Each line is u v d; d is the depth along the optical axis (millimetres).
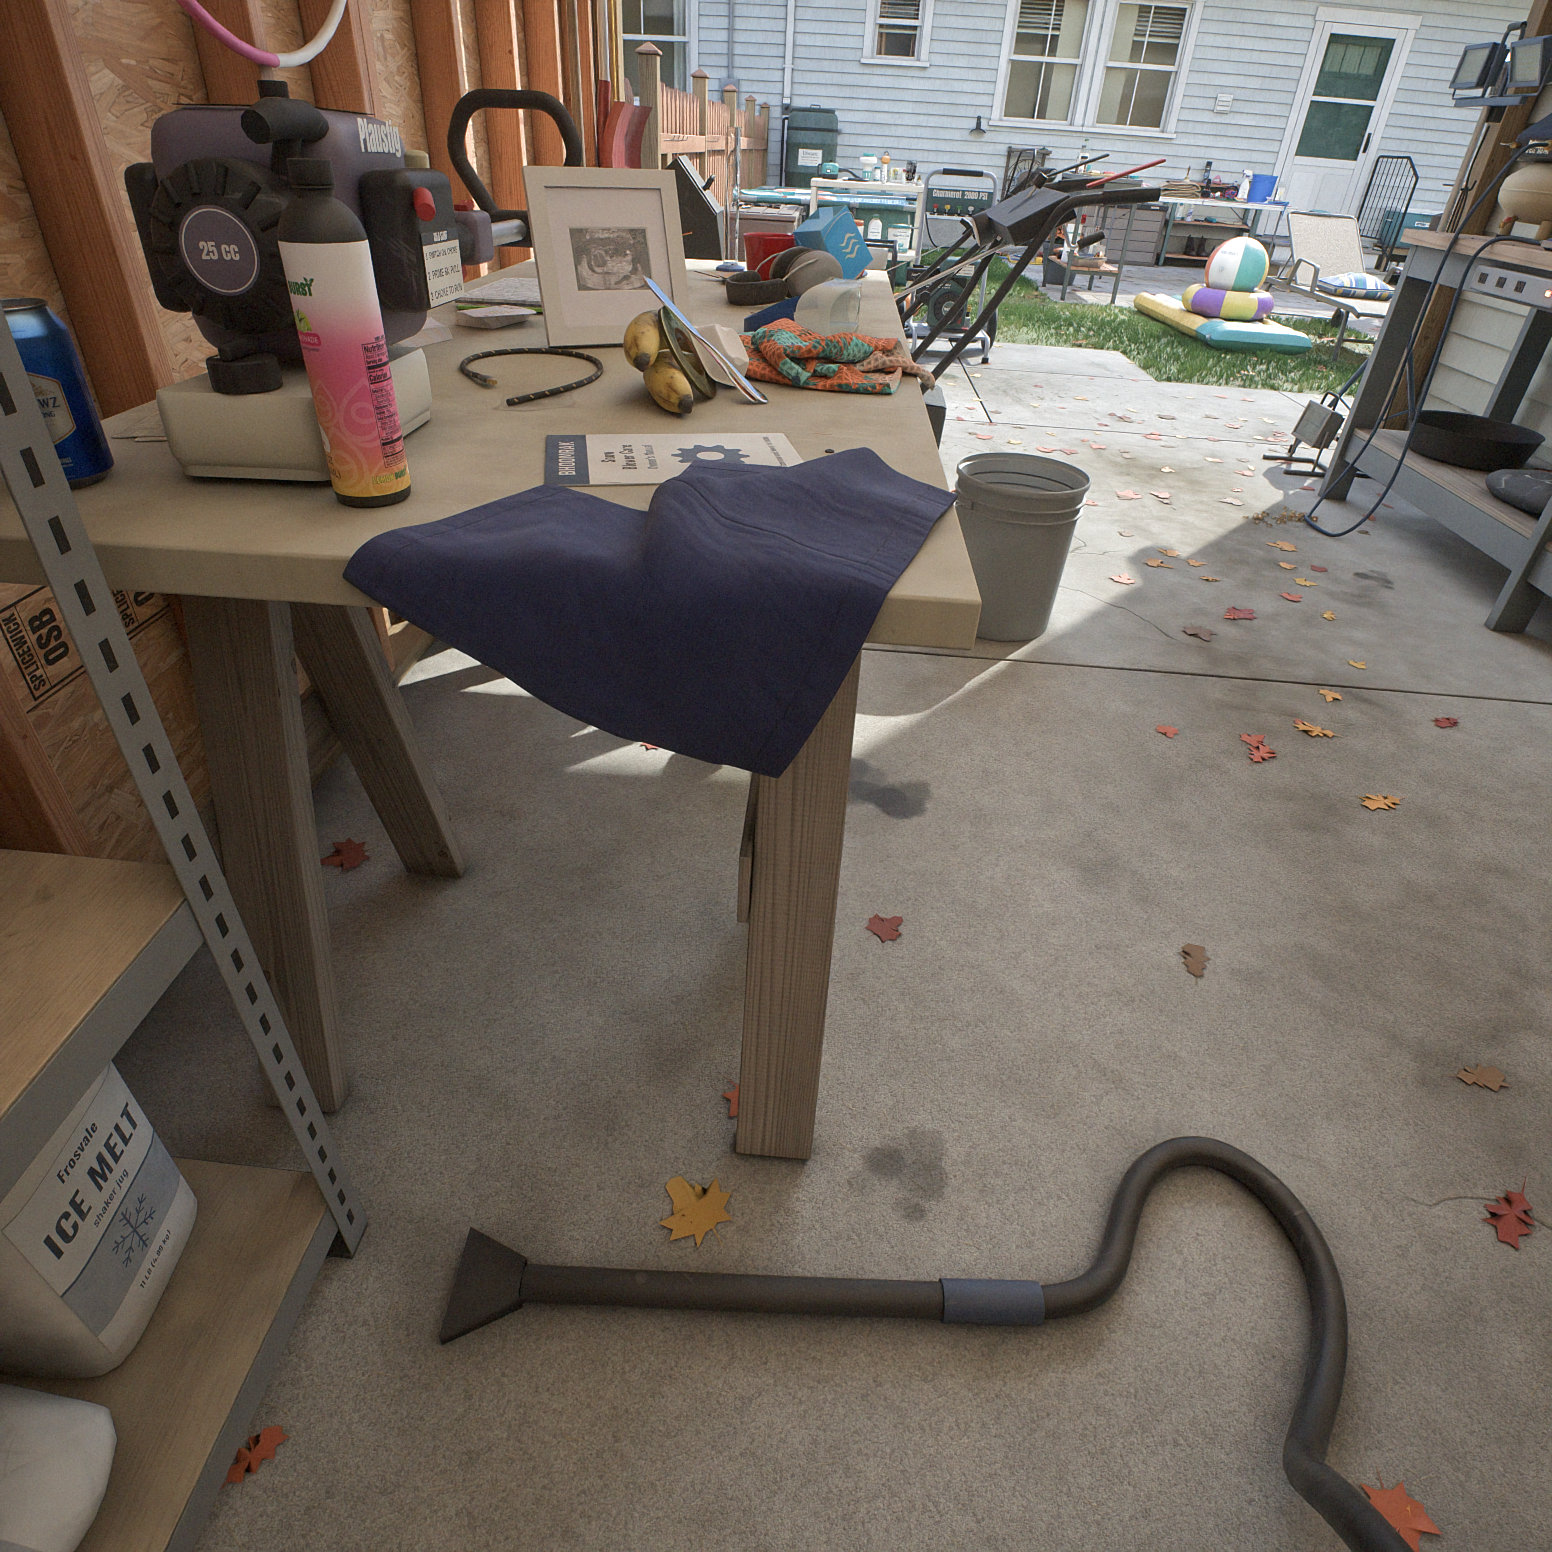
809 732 597
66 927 602
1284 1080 1161
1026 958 1320
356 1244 930
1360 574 2641
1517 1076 1178
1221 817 1624
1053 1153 1063
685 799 1596
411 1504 758
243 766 902
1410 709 1985
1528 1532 766
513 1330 878
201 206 582
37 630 1069
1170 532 2850
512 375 992
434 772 1627
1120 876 1479
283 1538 733
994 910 1400
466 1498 764
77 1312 685
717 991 1244
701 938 1324
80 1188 682
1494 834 1618
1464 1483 797
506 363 1041
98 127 979
